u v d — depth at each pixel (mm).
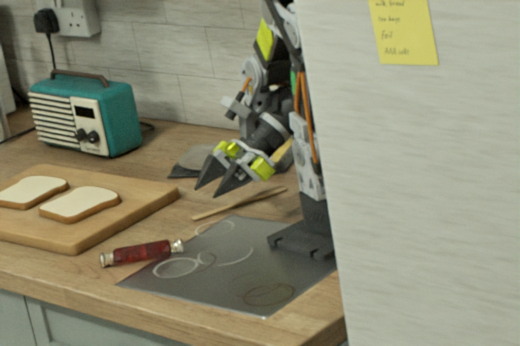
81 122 2585
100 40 2778
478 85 1356
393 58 1425
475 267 1454
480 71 1347
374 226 1545
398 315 1571
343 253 1600
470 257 1454
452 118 1398
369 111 1481
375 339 1616
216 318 1879
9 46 3021
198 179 2169
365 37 1443
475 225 1431
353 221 1567
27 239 2255
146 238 2192
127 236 2216
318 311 1833
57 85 2648
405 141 1460
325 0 1464
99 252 2180
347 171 1542
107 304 2015
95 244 2205
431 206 1468
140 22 2665
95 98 2536
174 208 2286
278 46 2019
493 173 1386
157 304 1959
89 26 2739
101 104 2531
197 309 1917
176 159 2506
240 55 2496
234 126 2584
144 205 2268
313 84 1528
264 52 2040
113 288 2042
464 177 1417
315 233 2047
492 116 1358
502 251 1417
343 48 1473
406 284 1542
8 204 2382
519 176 1362
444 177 1438
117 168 2528
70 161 2620
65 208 2291
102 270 2112
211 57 2555
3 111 2806
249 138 2106
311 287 1904
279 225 2128
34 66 2981
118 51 2750
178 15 2576
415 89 1420
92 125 2560
